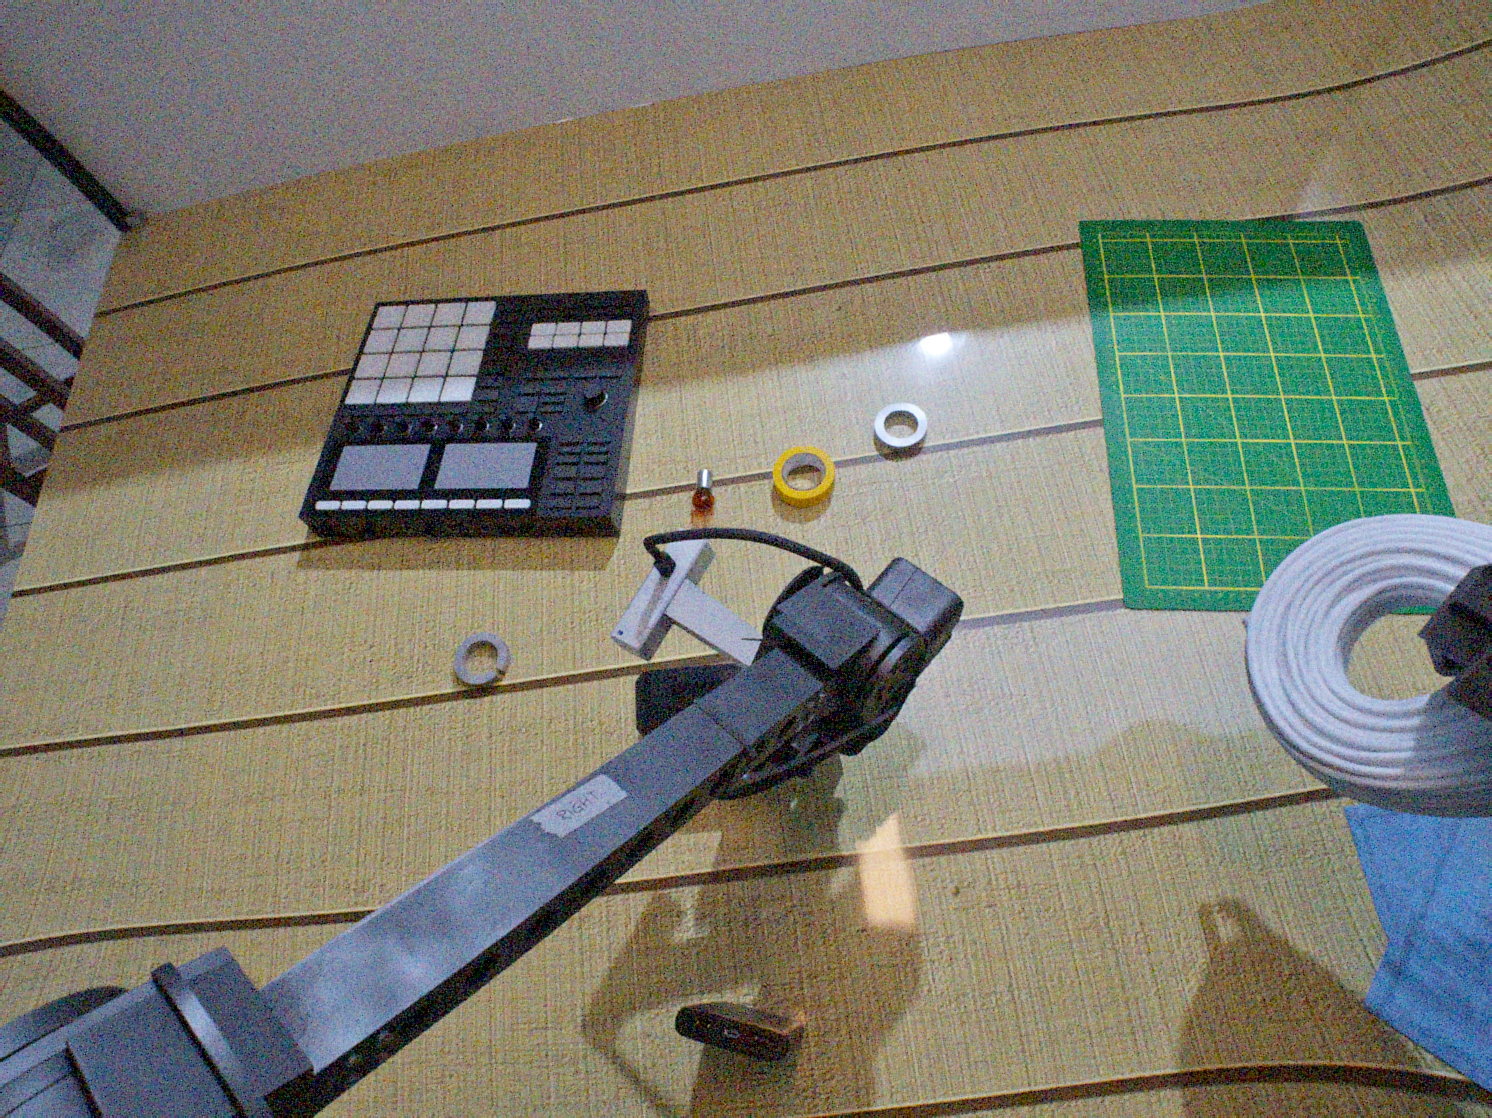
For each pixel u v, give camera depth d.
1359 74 1.003
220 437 1.006
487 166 1.141
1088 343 0.893
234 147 1.133
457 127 1.151
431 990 0.281
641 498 0.889
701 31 1.065
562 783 0.774
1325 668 0.498
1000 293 0.936
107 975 0.754
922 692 0.763
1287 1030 0.615
